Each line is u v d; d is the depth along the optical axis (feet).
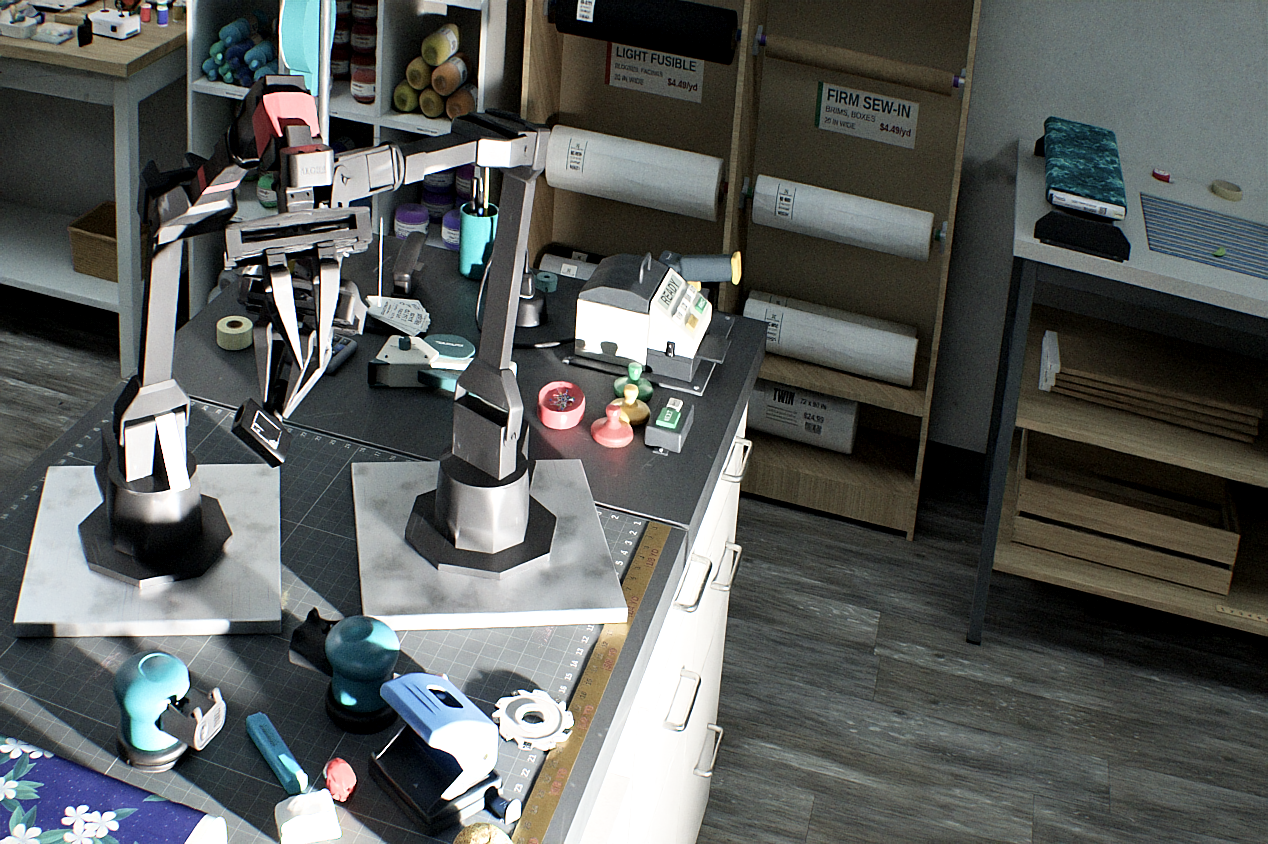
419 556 6.778
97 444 7.365
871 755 11.659
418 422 7.910
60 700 5.756
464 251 9.421
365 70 14.749
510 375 6.750
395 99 14.520
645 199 14.272
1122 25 13.559
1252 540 13.533
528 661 6.356
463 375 6.825
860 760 11.597
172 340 6.278
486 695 6.139
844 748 11.699
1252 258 12.193
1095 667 12.909
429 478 7.334
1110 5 13.535
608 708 6.162
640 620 6.689
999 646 13.038
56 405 14.630
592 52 14.861
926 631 13.119
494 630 6.507
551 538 6.957
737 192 13.974
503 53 14.493
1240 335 14.092
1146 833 11.156
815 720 11.952
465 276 9.464
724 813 10.952
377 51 14.231
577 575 6.797
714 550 8.955
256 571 6.532
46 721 5.643
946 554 14.194
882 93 14.271
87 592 6.246
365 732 5.836
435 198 15.285
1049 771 11.685
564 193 15.361
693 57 13.878
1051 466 14.292
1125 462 13.502
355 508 7.047
